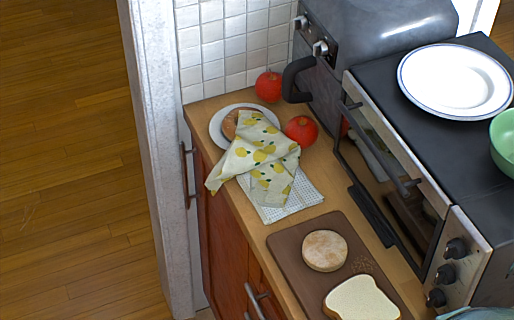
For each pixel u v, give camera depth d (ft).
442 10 4.527
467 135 3.955
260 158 4.777
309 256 4.261
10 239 8.130
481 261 3.487
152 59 4.866
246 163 4.771
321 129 5.191
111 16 11.063
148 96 5.104
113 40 10.656
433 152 3.860
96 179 8.776
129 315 7.497
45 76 10.065
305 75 5.107
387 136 4.036
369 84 4.230
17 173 8.813
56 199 8.545
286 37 5.279
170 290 7.060
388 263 4.401
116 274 7.841
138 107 5.424
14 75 10.064
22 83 9.953
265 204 4.662
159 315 7.505
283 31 5.225
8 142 9.171
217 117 5.190
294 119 4.964
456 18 4.619
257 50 5.253
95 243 8.120
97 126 9.407
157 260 7.286
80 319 7.451
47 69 10.169
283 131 5.168
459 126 4.003
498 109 4.004
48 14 11.061
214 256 6.279
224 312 6.625
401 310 4.109
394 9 4.459
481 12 5.970
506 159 3.545
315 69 4.906
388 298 4.063
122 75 10.117
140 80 5.010
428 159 3.823
